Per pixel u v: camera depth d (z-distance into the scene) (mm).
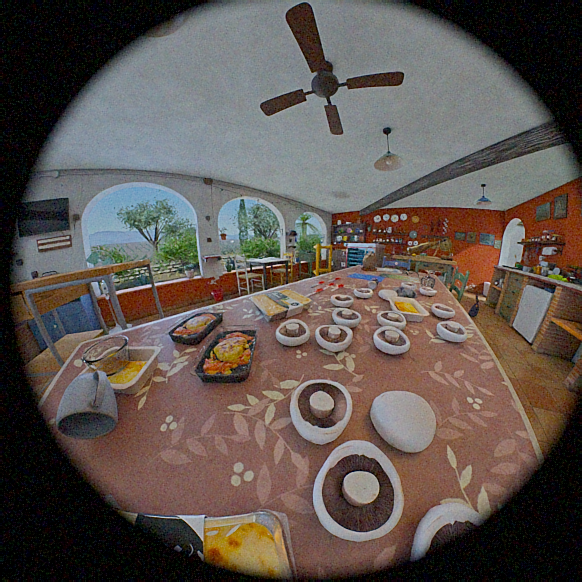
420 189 2033
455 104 509
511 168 805
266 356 323
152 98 441
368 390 228
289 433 160
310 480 100
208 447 122
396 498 58
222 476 92
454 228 2956
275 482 96
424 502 53
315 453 133
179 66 312
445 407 160
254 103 804
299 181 2595
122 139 643
